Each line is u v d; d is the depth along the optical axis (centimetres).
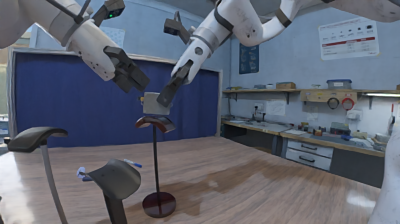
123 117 86.5
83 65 67.6
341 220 24.3
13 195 20.4
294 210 33.1
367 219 21.5
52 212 21.6
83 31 14.8
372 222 12.0
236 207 37.7
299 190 43.0
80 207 27.1
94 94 75.0
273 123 161.9
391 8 11.3
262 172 60.6
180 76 26.7
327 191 38.6
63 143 63.5
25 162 36.7
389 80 64.4
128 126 89.0
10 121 40.7
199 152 87.1
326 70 113.7
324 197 35.8
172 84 29.0
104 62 18.1
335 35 100.0
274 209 35.1
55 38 13.6
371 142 62.7
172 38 173.8
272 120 175.5
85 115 71.5
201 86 121.8
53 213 21.5
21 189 23.5
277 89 147.3
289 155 102.4
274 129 121.1
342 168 98.2
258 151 90.7
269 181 52.1
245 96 215.6
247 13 24.9
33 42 76.1
